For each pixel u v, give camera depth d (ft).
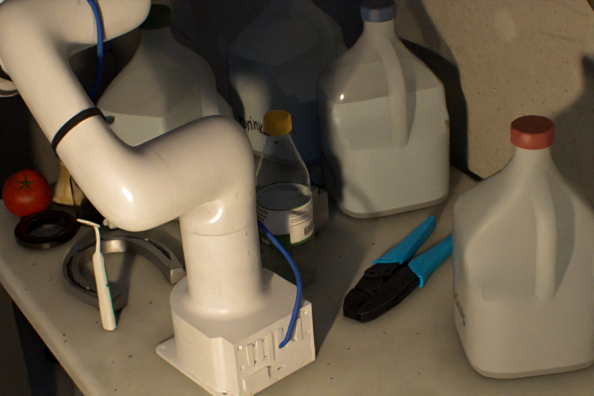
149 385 4.574
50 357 8.685
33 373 8.660
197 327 4.441
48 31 4.101
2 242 5.456
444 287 5.021
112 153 4.015
